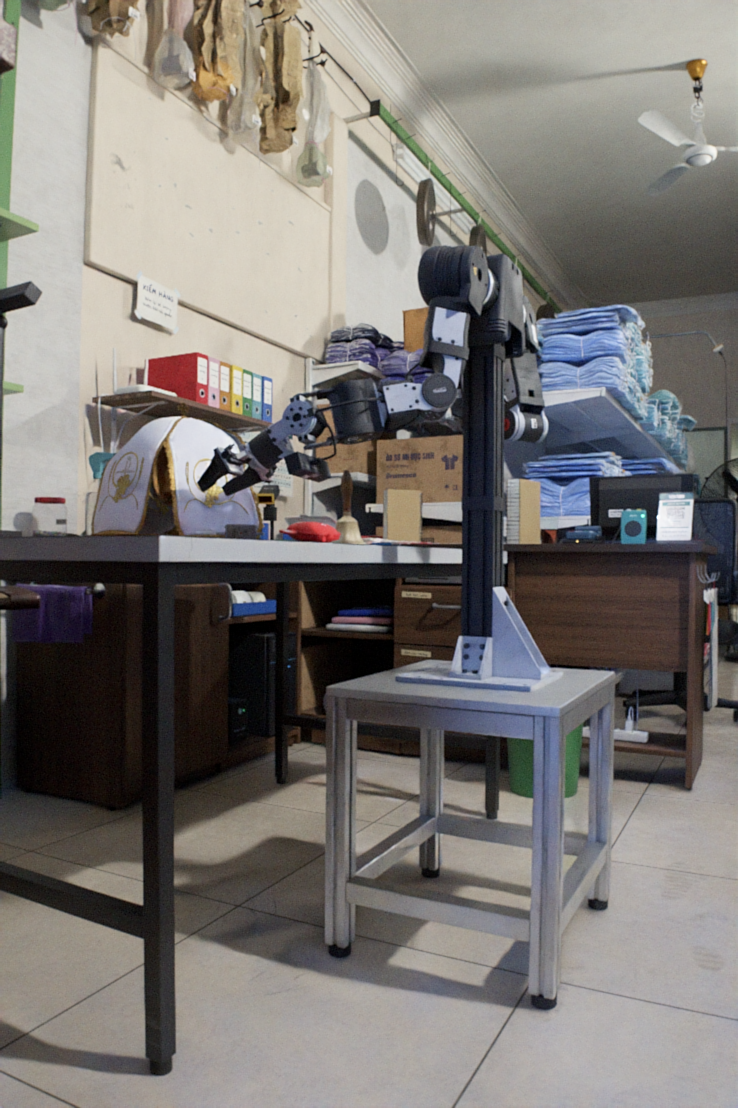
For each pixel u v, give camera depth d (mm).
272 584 3028
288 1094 1008
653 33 4221
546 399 3348
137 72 2784
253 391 3034
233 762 2652
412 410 1280
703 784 2486
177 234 2997
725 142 5346
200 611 2440
